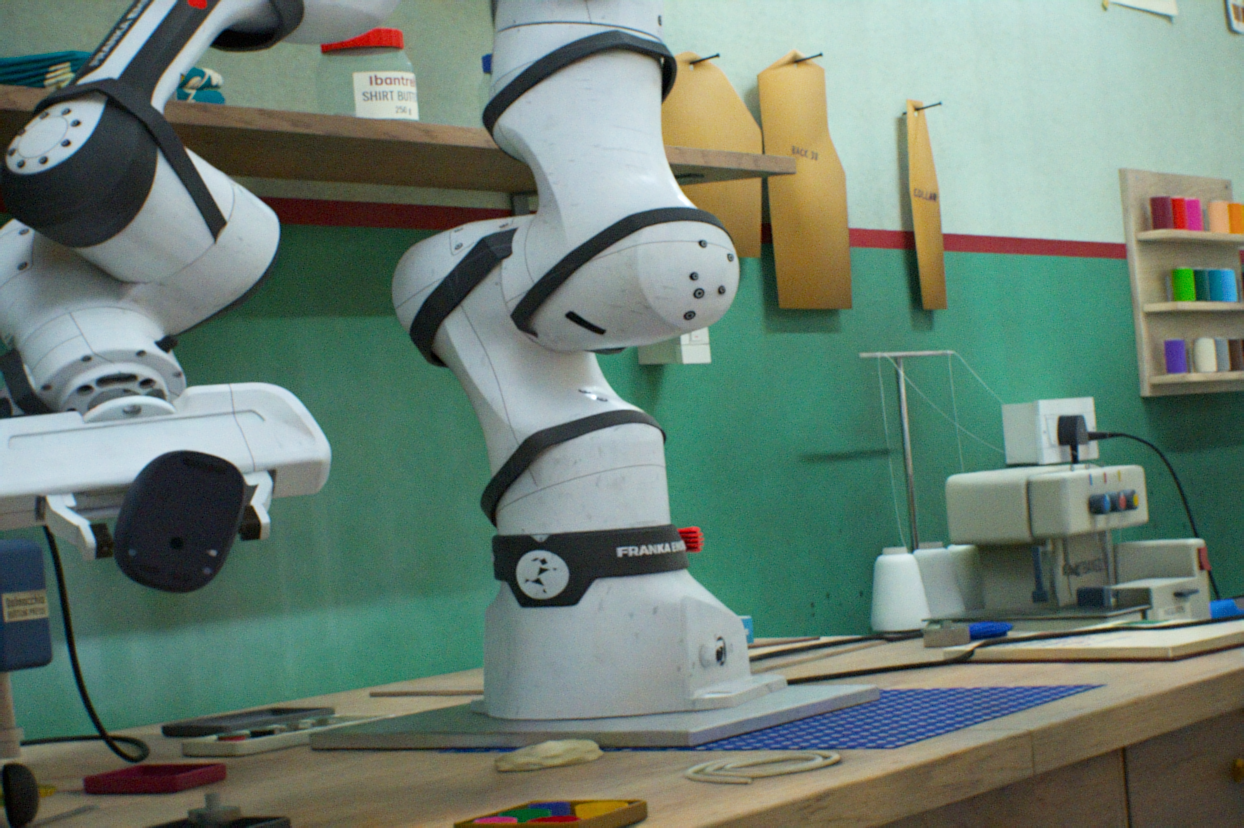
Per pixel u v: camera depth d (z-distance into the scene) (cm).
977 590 329.2
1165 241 407.7
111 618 224.8
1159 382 399.4
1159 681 211.4
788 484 315.5
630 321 197.5
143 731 221.1
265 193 245.0
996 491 313.1
